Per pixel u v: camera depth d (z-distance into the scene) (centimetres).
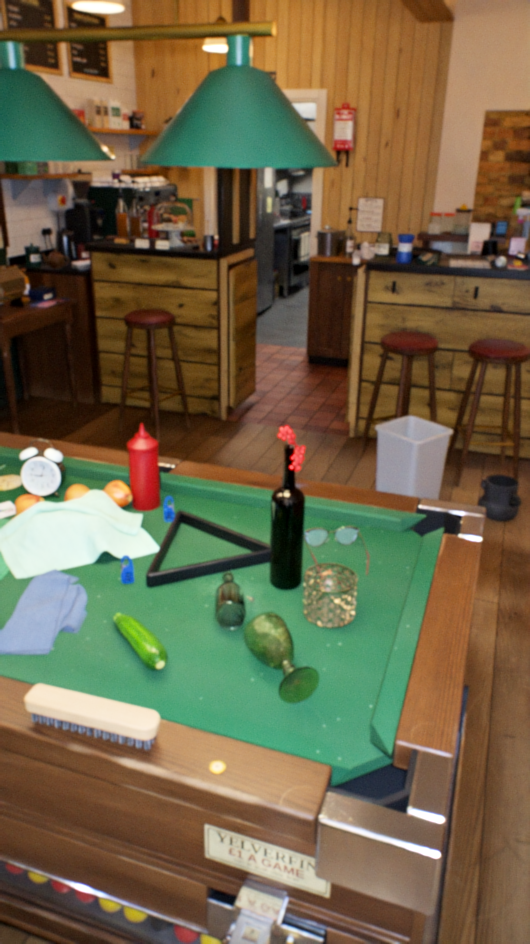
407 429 376.8
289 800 105.2
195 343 475.0
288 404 520.5
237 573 168.2
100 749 113.6
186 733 116.8
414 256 430.3
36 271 488.5
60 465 202.1
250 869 112.3
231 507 199.0
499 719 235.0
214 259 443.7
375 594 161.1
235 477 207.7
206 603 157.0
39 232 518.8
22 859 131.8
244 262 490.1
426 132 555.1
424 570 163.2
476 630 278.1
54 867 129.5
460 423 411.2
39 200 515.3
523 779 212.9
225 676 135.4
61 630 147.6
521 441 429.2
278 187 1003.4
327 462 424.9
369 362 441.2
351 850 102.3
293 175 974.9
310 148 116.4
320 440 456.9
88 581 164.3
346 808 104.0
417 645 138.8
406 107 553.3
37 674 129.5
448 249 567.2
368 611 155.1
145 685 132.9
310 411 507.2
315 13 549.9
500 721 234.1
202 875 116.8
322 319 596.1
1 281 416.7
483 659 262.3
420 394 438.3
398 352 384.3
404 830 100.8
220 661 139.4
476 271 397.1
